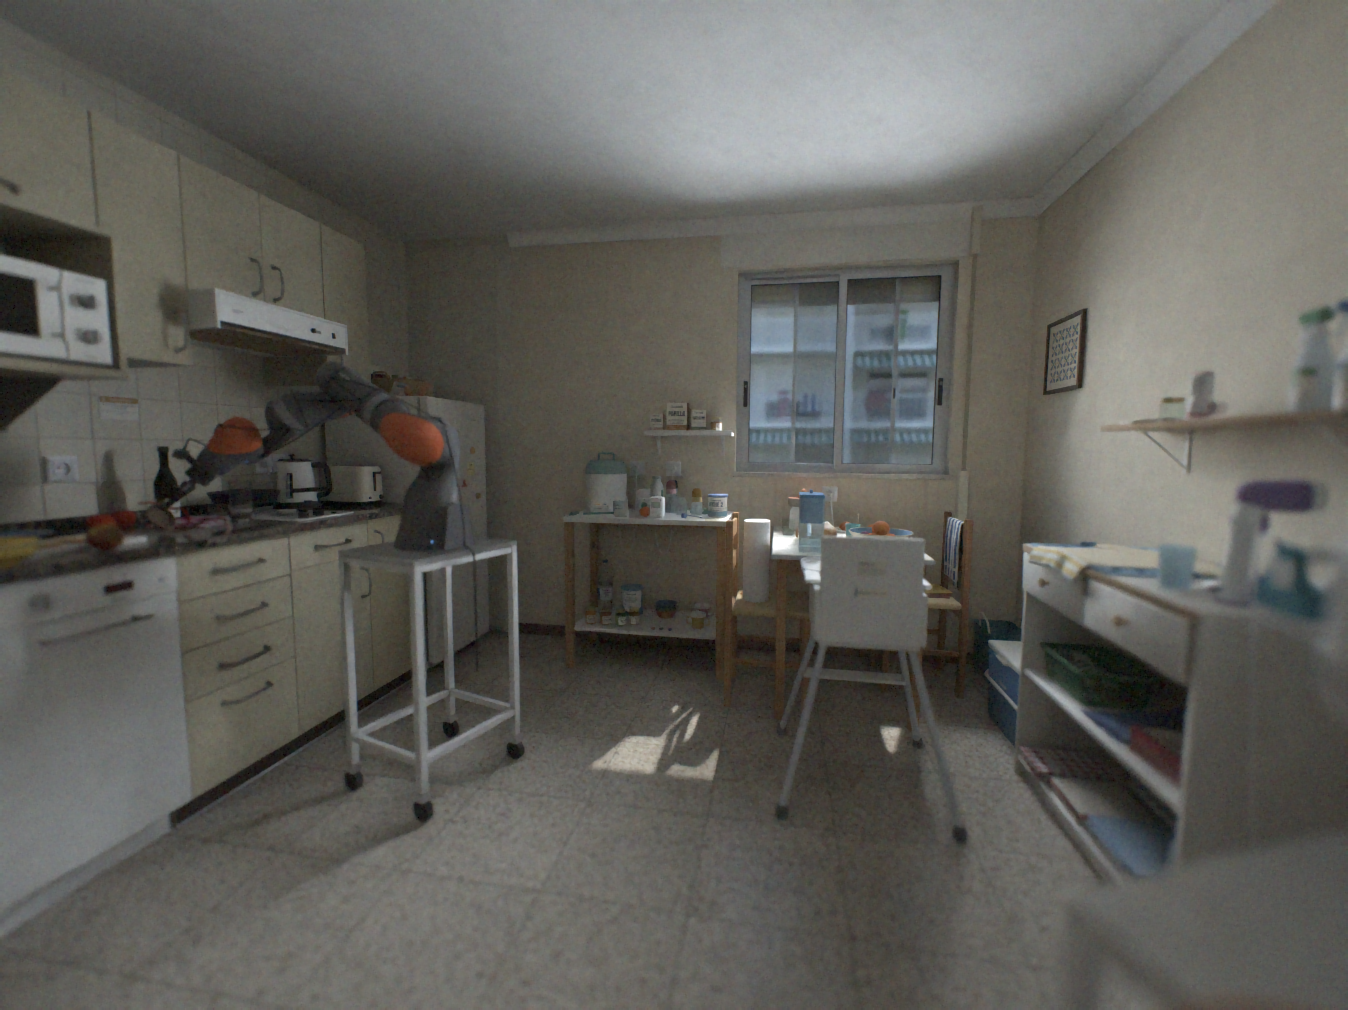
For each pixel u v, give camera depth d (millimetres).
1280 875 654
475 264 3479
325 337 2388
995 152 2440
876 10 1655
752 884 1556
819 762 2163
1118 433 2189
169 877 1566
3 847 1311
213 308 1927
